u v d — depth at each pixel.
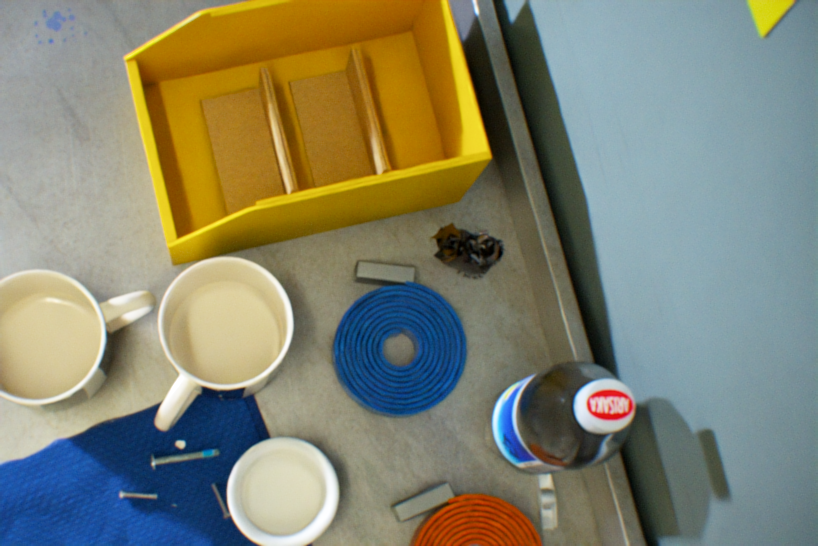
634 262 0.830
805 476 0.657
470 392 0.974
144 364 0.958
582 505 0.964
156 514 0.935
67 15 1.005
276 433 0.956
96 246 0.972
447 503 0.956
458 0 1.013
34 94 0.990
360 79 0.955
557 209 0.964
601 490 0.931
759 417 0.696
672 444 0.836
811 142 0.577
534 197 0.945
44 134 0.985
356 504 0.951
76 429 0.944
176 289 0.902
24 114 0.987
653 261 0.797
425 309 0.959
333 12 0.939
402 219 0.996
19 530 0.924
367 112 0.952
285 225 0.930
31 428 0.942
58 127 0.987
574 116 0.880
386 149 1.001
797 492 0.671
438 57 0.953
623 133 0.798
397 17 0.983
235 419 0.951
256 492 0.932
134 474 0.939
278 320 0.960
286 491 0.934
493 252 0.961
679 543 0.866
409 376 0.947
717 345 0.729
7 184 0.975
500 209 1.004
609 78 0.800
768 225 0.635
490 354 0.981
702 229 0.714
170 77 0.990
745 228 0.661
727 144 0.660
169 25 1.010
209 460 0.946
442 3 0.907
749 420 0.710
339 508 0.949
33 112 0.988
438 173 0.885
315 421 0.960
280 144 0.940
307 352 0.969
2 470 0.933
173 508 0.939
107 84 0.997
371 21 0.977
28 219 0.971
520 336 0.985
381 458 0.959
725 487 0.765
